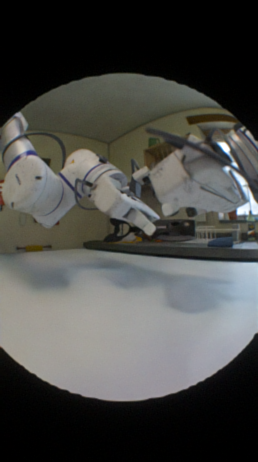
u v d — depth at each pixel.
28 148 0.230
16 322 0.130
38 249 1.434
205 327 0.135
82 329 0.155
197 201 0.166
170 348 0.112
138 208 0.276
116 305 0.231
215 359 0.066
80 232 1.882
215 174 0.111
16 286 0.267
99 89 0.784
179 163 0.121
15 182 0.190
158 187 0.143
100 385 0.060
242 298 0.172
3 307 0.154
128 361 0.099
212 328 0.127
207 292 0.243
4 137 0.202
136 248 0.929
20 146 0.216
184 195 0.144
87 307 0.220
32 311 0.177
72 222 1.808
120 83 0.684
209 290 0.251
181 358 0.091
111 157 2.089
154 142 1.206
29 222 1.447
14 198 0.191
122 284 0.341
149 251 0.858
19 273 0.378
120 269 0.493
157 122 1.421
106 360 0.100
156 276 0.395
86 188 0.332
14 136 0.209
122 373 0.080
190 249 0.674
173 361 0.089
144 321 0.177
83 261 0.644
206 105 0.771
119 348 0.121
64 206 0.357
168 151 1.227
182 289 0.281
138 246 0.917
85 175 0.326
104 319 0.185
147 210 0.315
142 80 0.589
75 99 0.903
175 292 0.271
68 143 1.683
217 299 0.203
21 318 0.146
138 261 0.628
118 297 0.265
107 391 0.050
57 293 0.269
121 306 0.227
